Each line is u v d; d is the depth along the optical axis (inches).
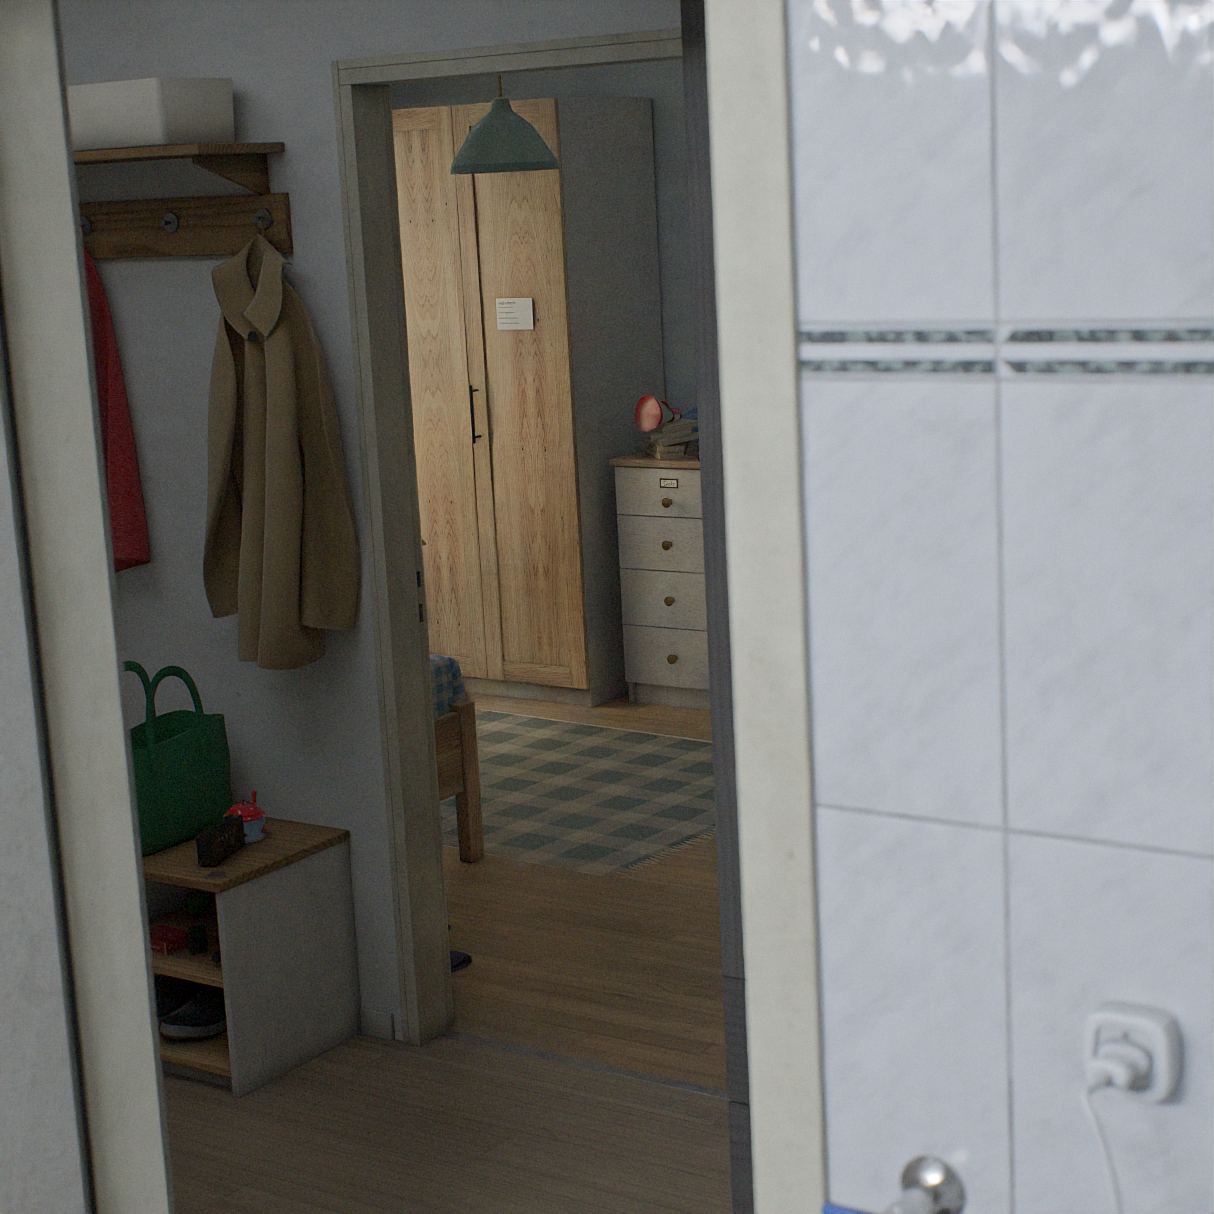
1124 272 58.04
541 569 298.50
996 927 63.89
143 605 193.72
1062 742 61.60
